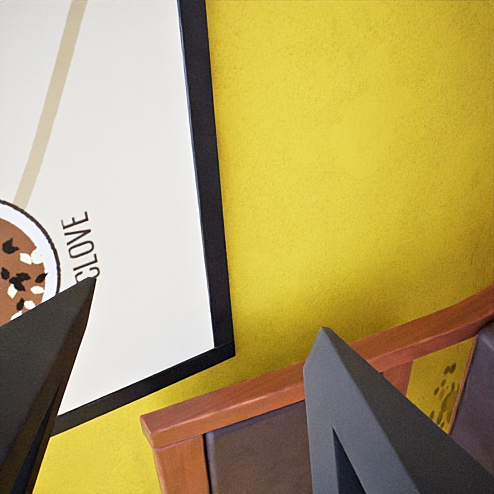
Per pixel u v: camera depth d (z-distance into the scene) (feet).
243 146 2.460
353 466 0.332
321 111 2.567
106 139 2.085
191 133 2.228
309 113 2.542
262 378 2.618
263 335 3.027
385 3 2.467
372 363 2.694
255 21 2.228
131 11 1.919
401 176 2.986
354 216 2.953
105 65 1.962
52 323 0.318
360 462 0.326
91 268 2.292
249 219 2.648
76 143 2.038
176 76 2.103
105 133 2.073
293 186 2.682
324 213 2.847
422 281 3.469
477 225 3.488
